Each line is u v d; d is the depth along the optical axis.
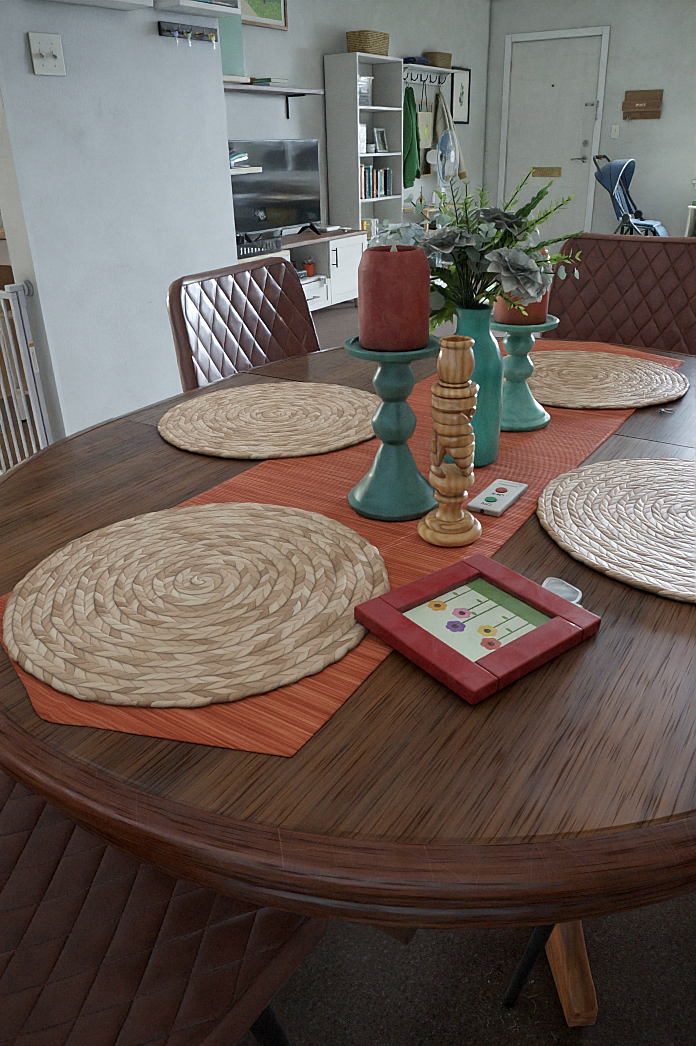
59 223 2.460
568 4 6.902
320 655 0.610
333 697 0.573
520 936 1.200
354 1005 1.108
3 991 0.675
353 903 0.493
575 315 1.985
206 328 1.458
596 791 0.485
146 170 2.697
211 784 0.499
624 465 0.947
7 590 0.727
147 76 2.604
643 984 1.121
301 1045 1.058
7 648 0.639
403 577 0.730
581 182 7.461
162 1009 0.640
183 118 2.778
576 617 0.636
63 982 0.680
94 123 2.477
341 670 0.602
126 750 0.529
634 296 1.916
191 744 0.533
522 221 0.848
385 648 0.627
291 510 0.853
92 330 2.667
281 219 5.165
